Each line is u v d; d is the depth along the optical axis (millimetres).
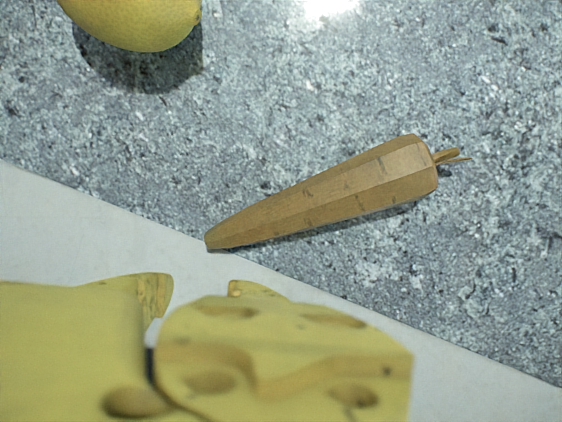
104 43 220
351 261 234
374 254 233
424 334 242
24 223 236
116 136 227
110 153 228
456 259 233
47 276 240
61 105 225
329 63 220
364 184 200
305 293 239
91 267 239
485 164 226
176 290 240
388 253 233
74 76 223
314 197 205
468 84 221
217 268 238
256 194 230
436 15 216
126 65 221
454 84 221
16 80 223
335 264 234
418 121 223
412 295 236
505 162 226
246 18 218
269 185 229
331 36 218
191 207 231
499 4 215
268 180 229
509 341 239
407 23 217
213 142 226
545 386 245
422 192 200
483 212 229
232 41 219
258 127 225
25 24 219
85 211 235
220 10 217
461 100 222
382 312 238
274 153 227
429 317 238
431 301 237
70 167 229
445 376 245
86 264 239
